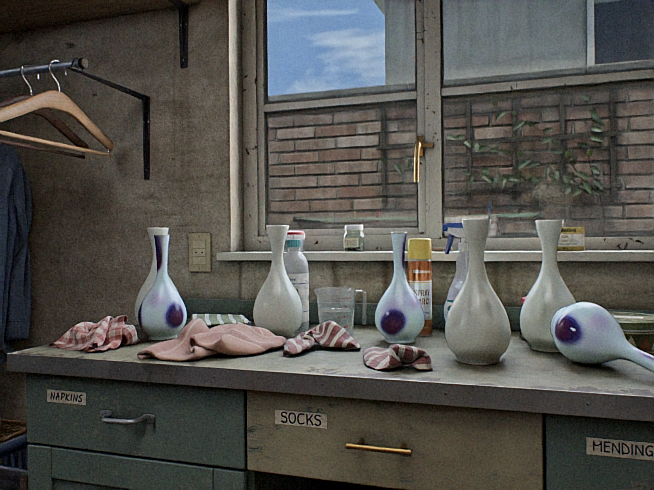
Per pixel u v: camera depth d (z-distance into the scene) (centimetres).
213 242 172.1
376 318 127.9
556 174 288.1
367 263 157.4
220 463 107.3
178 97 175.6
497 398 89.4
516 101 297.1
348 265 159.1
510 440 91.2
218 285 171.7
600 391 86.0
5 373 197.3
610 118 282.0
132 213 181.0
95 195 185.4
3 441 170.8
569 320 102.3
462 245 127.9
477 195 303.9
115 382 114.5
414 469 96.0
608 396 84.5
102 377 112.4
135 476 113.1
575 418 88.2
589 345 99.3
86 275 186.6
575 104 288.3
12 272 180.5
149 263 179.1
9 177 178.6
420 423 95.6
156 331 132.5
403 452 92.6
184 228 175.2
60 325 189.9
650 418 82.8
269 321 133.0
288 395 102.9
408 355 100.6
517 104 297.0
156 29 178.0
